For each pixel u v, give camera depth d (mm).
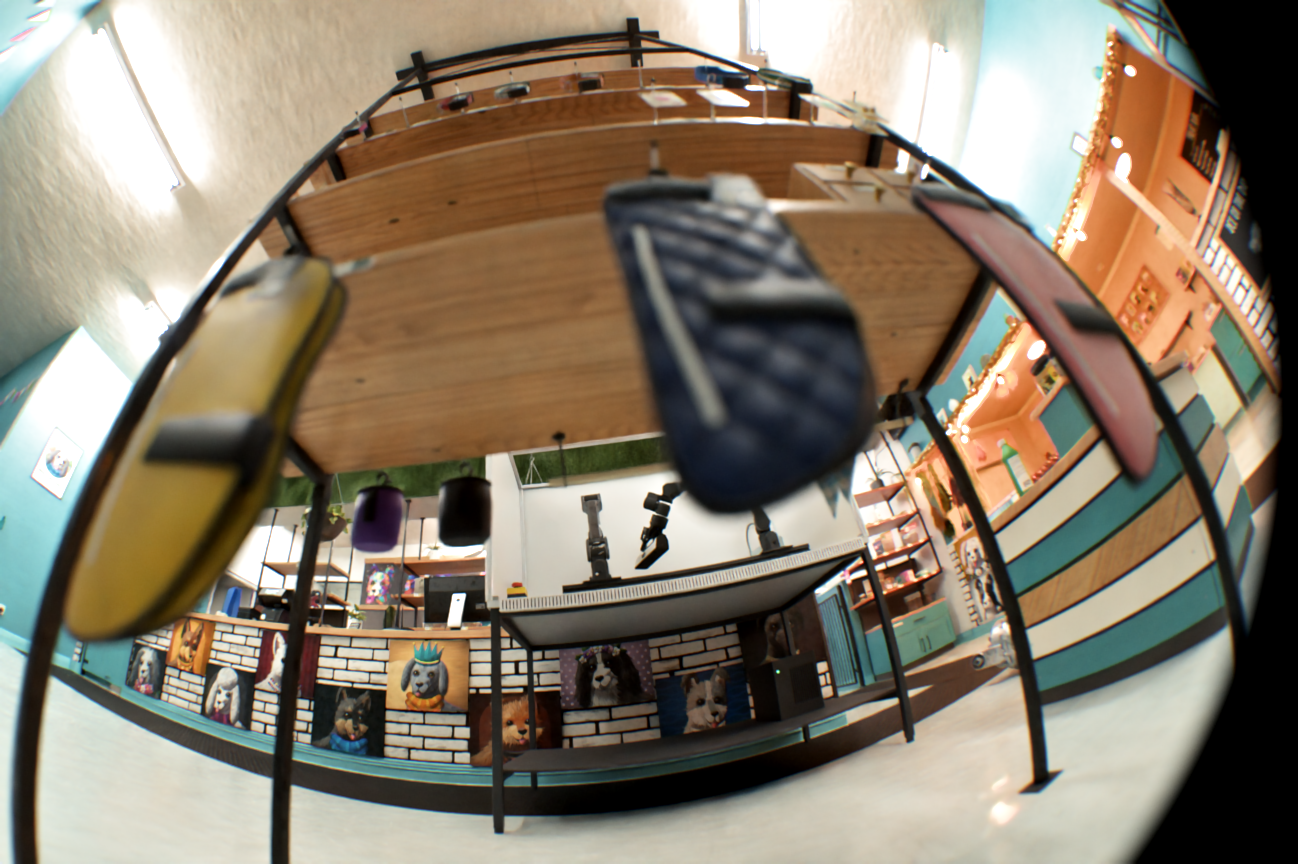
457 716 2101
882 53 1633
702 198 352
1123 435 99
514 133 1006
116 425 382
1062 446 534
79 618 197
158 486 255
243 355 334
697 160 729
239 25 1687
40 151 1838
